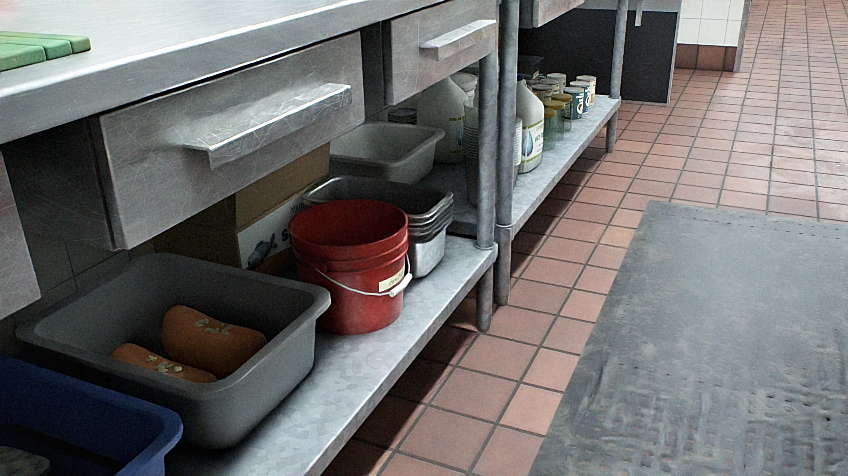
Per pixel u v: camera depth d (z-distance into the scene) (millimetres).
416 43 1174
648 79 3731
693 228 2431
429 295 1578
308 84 914
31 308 1472
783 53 4943
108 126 642
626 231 2422
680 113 3679
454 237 1842
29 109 548
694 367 1710
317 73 928
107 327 1358
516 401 1625
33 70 586
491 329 1896
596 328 1883
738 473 1398
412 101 2930
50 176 689
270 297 1345
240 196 1481
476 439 1515
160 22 804
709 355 1769
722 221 2454
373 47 1115
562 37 3830
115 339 1376
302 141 922
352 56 1000
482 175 1700
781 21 6113
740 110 3708
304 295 1309
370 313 1428
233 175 809
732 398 1619
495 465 1445
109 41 701
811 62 4673
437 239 1658
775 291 2041
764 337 1817
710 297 2001
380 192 1757
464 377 1710
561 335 1863
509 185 1845
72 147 660
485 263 1739
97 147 650
